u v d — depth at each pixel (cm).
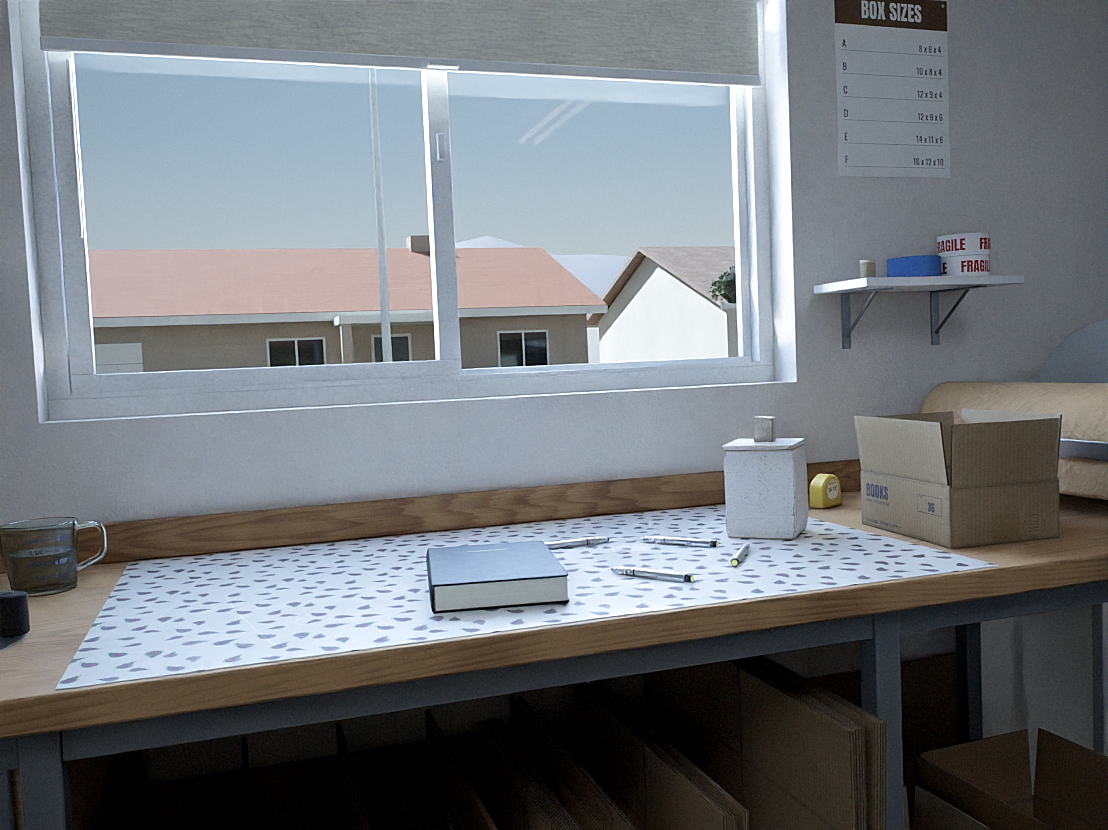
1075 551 145.6
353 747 186.9
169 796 172.2
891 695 135.4
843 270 216.4
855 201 216.6
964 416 178.2
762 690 151.0
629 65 204.6
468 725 193.8
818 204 213.7
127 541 170.0
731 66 211.9
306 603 133.5
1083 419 171.1
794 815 144.2
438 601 125.1
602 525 185.5
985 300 228.8
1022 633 236.3
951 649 229.9
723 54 211.2
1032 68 230.2
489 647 113.9
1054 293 235.0
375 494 186.2
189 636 119.2
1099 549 146.3
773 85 215.6
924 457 155.4
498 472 193.6
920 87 220.4
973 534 151.9
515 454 194.5
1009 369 231.8
